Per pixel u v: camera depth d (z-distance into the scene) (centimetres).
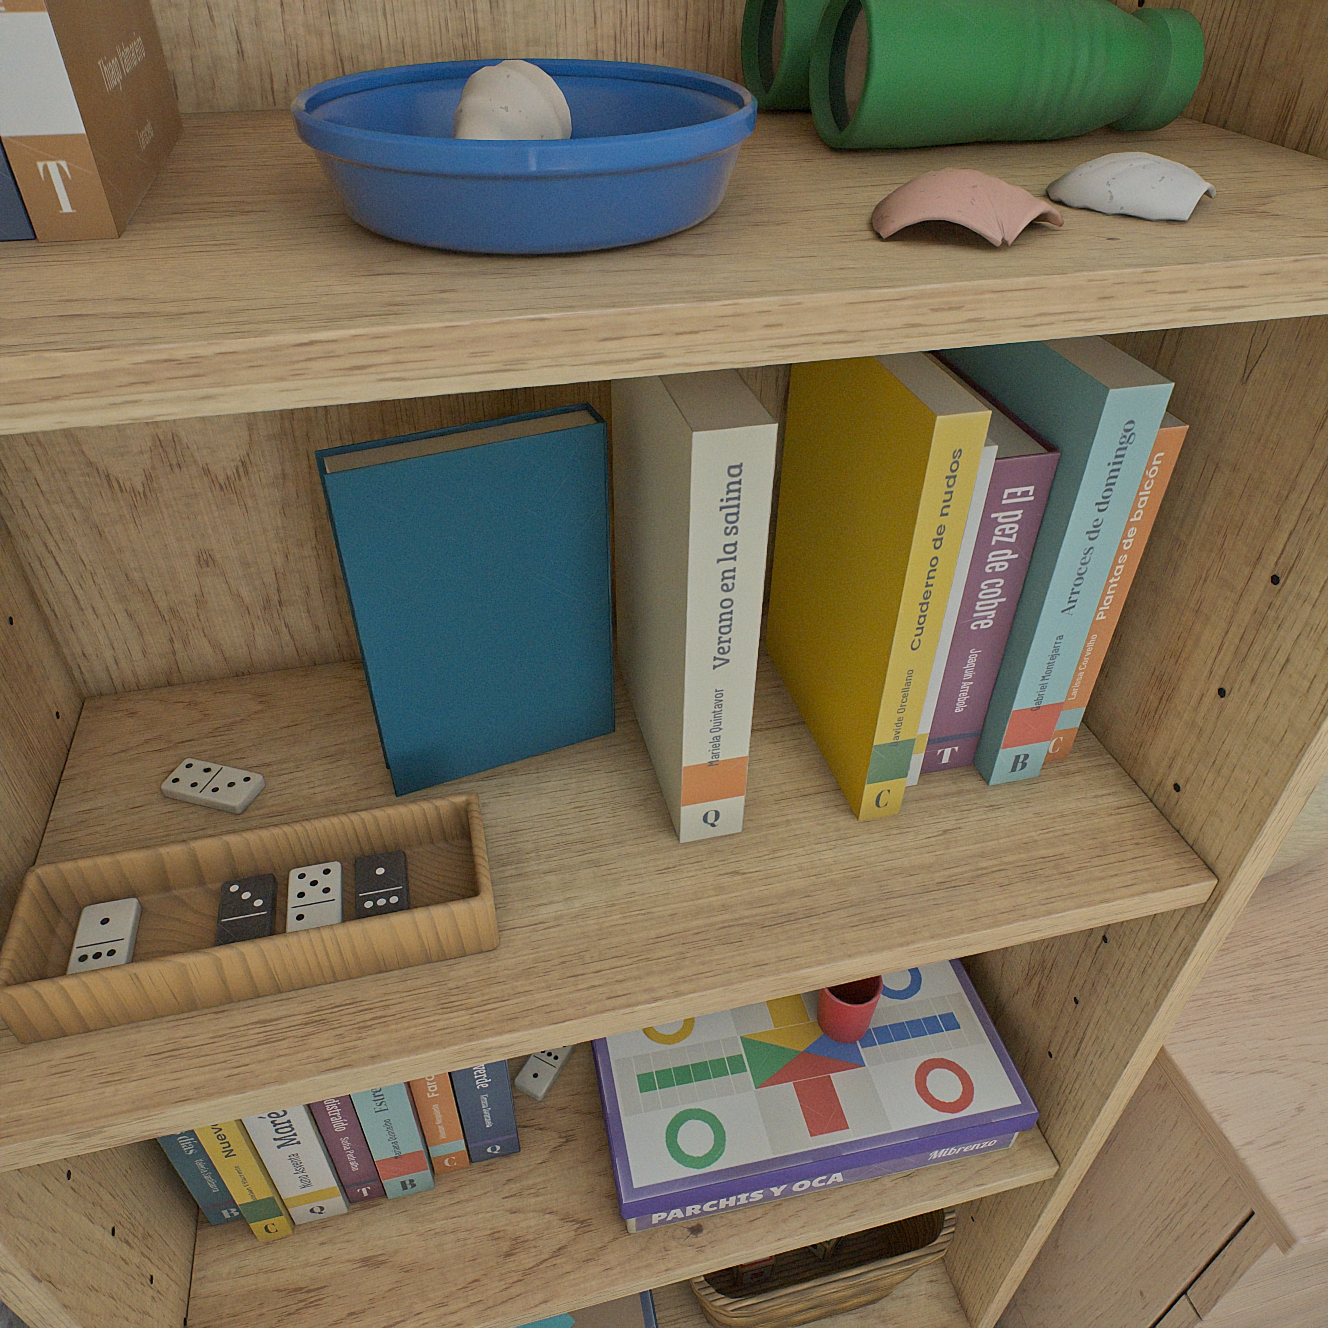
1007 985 71.1
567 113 30.3
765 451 37.4
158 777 53.4
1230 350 43.4
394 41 42.7
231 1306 60.4
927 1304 87.5
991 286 26.2
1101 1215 74.2
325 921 44.6
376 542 43.3
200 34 41.0
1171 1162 65.1
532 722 53.4
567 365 24.6
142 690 59.0
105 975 40.0
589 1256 62.8
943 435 38.1
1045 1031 66.9
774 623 60.2
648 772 54.1
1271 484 42.3
